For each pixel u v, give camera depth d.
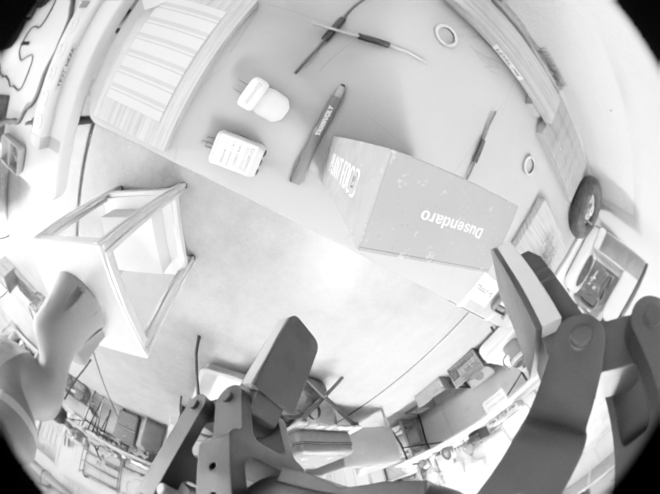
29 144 0.167
